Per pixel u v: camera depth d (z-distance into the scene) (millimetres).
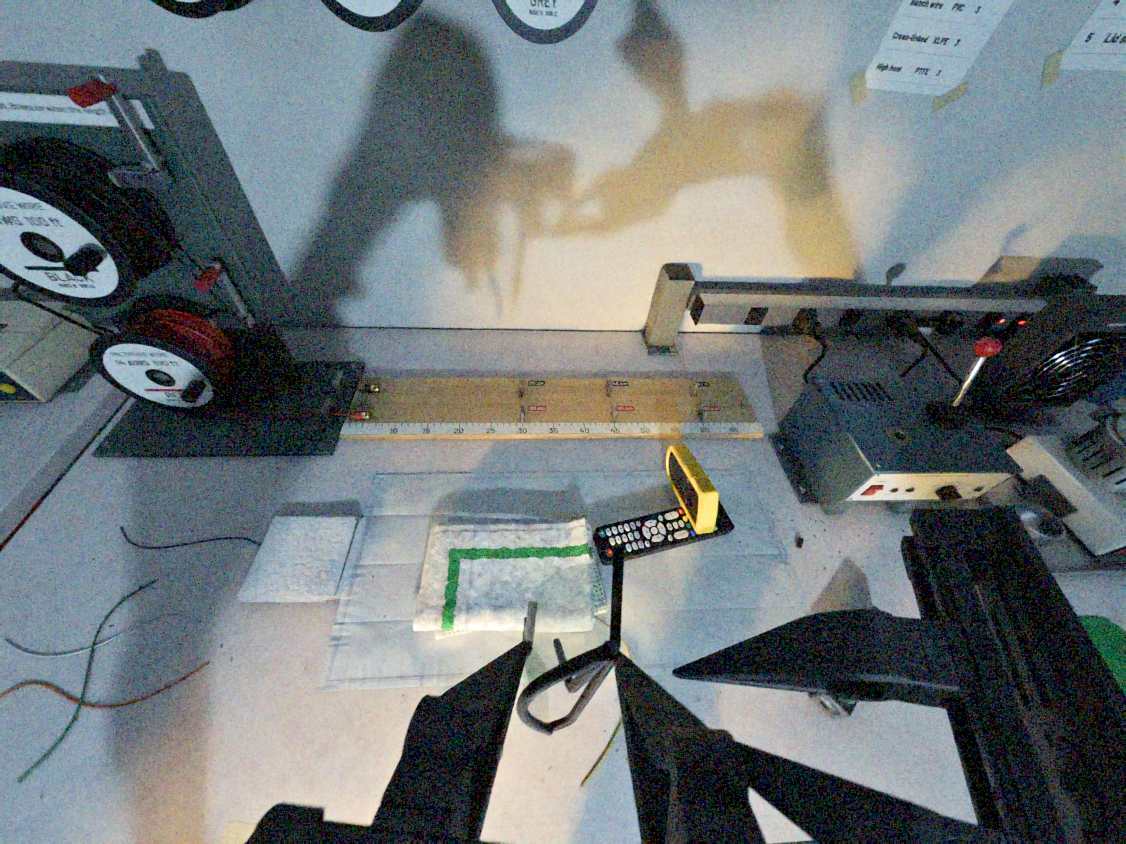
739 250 751
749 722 440
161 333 554
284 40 514
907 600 533
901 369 838
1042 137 638
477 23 510
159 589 492
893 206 706
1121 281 844
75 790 379
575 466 640
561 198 669
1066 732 120
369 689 440
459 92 560
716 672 160
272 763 398
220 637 464
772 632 154
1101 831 110
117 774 387
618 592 173
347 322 826
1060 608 117
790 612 515
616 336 856
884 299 759
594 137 607
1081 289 784
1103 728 105
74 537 527
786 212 704
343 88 551
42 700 419
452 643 471
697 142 619
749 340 872
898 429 563
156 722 413
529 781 399
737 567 548
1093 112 617
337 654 458
